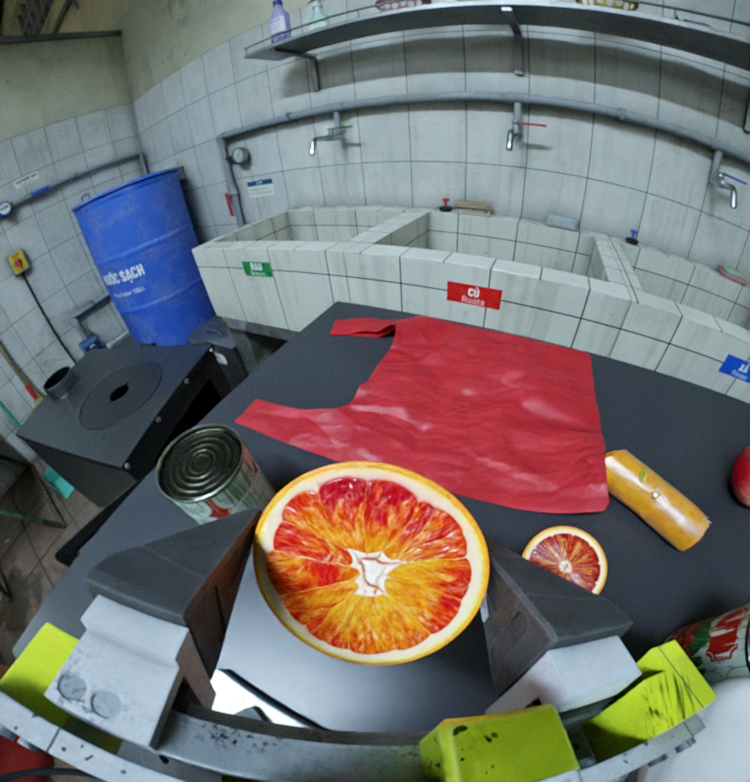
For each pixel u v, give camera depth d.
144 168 1.405
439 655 0.200
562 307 0.594
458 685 0.180
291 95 0.921
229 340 1.377
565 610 0.064
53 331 1.300
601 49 0.440
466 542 0.089
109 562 0.052
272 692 0.179
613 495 0.276
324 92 0.881
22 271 0.993
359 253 0.722
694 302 0.769
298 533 0.092
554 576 0.082
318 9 0.521
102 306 1.567
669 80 0.403
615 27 0.321
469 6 0.392
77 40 0.549
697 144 0.495
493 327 0.704
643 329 0.532
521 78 0.629
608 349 0.601
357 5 0.568
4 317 0.995
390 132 0.930
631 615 0.194
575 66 0.524
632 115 0.529
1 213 0.740
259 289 0.955
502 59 0.602
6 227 0.830
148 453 0.722
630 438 0.335
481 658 0.195
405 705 0.172
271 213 1.388
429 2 0.453
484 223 0.968
